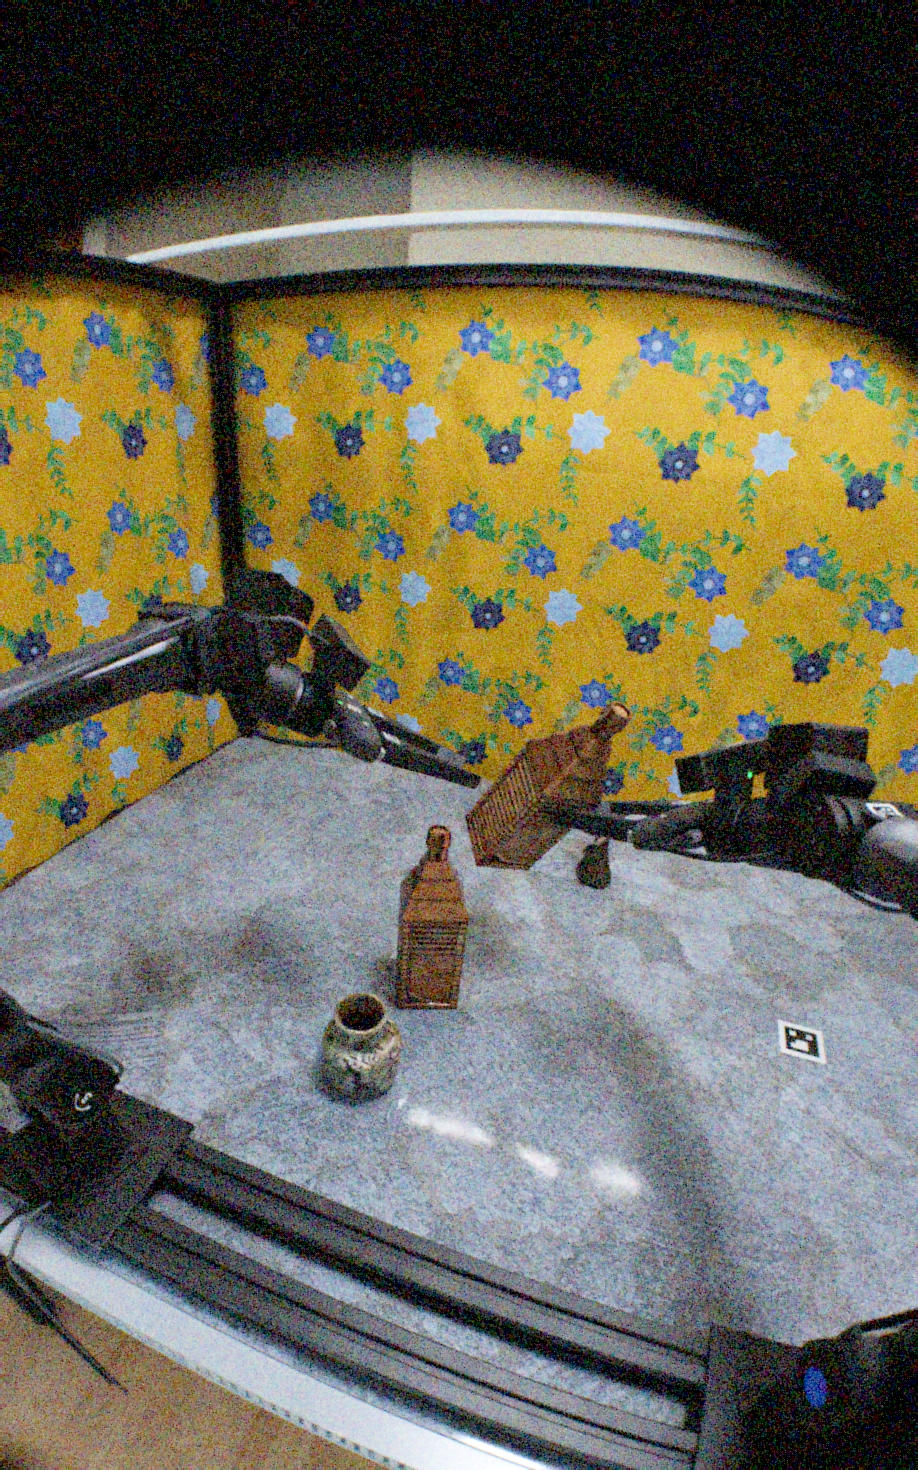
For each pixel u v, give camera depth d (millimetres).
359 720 581
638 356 872
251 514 1231
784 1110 690
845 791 449
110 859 1054
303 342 1031
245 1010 792
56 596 939
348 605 1257
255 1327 490
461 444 1034
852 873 398
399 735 660
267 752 1428
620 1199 603
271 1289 490
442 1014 799
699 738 1138
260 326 1030
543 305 879
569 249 1387
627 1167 632
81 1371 1133
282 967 858
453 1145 650
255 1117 667
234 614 474
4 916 920
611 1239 570
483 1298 490
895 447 799
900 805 398
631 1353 453
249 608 522
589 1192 609
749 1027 795
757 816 495
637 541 1019
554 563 1076
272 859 1073
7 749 368
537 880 1051
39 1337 1176
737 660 1052
